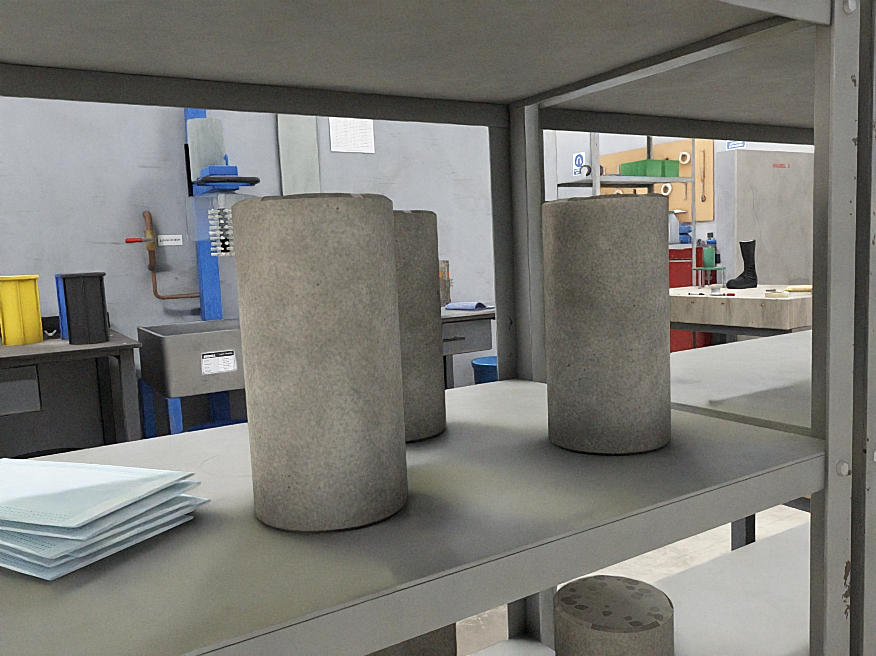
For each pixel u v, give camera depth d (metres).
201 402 2.922
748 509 0.501
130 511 0.421
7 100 2.506
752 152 4.790
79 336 2.136
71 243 2.639
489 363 3.545
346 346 0.418
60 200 2.611
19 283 2.203
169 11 0.497
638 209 0.535
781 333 3.546
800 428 0.620
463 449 0.595
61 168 2.606
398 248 0.601
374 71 0.685
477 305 2.988
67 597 0.362
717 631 0.929
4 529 0.406
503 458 0.564
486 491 0.489
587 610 0.602
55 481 0.464
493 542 0.403
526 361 0.893
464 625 1.975
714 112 0.996
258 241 0.414
